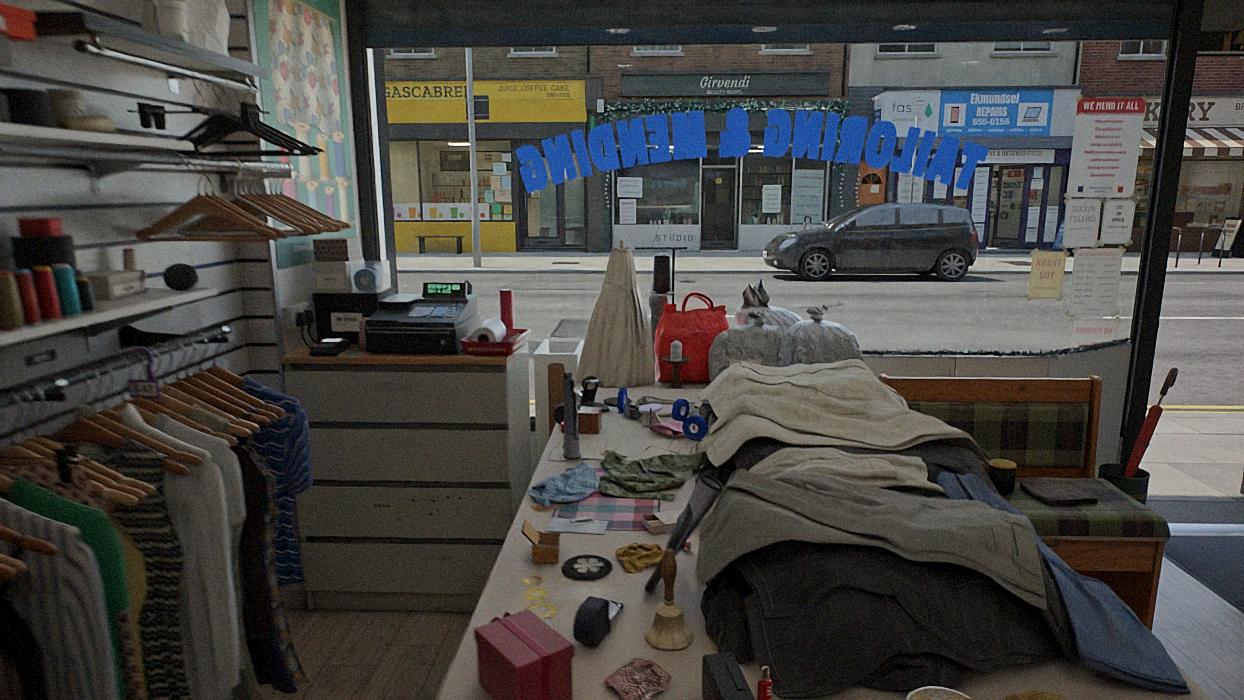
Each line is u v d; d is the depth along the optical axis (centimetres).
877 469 154.9
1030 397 301.1
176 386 196.2
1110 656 119.3
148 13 213.4
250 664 201.6
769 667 121.1
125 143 182.8
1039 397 301.0
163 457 163.3
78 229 199.4
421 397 279.1
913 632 119.3
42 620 134.6
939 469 173.7
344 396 280.2
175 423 177.2
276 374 283.5
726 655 114.9
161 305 194.9
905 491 152.4
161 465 163.5
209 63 222.0
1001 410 299.8
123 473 164.4
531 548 166.5
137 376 222.4
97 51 172.3
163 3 199.5
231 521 180.9
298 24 293.4
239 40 259.9
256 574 207.3
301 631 286.7
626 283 311.3
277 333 280.1
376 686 254.8
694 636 133.5
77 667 136.5
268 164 248.5
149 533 167.0
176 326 240.4
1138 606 269.9
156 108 215.3
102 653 136.3
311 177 305.2
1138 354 353.7
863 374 252.3
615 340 310.1
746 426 191.2
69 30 172.6
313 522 290.9
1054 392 300.5
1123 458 363.9
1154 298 348.2
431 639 281.4
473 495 286.0
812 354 301.1
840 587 123.8
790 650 122.3
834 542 128.4
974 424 300.7
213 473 171.7
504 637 116.3
